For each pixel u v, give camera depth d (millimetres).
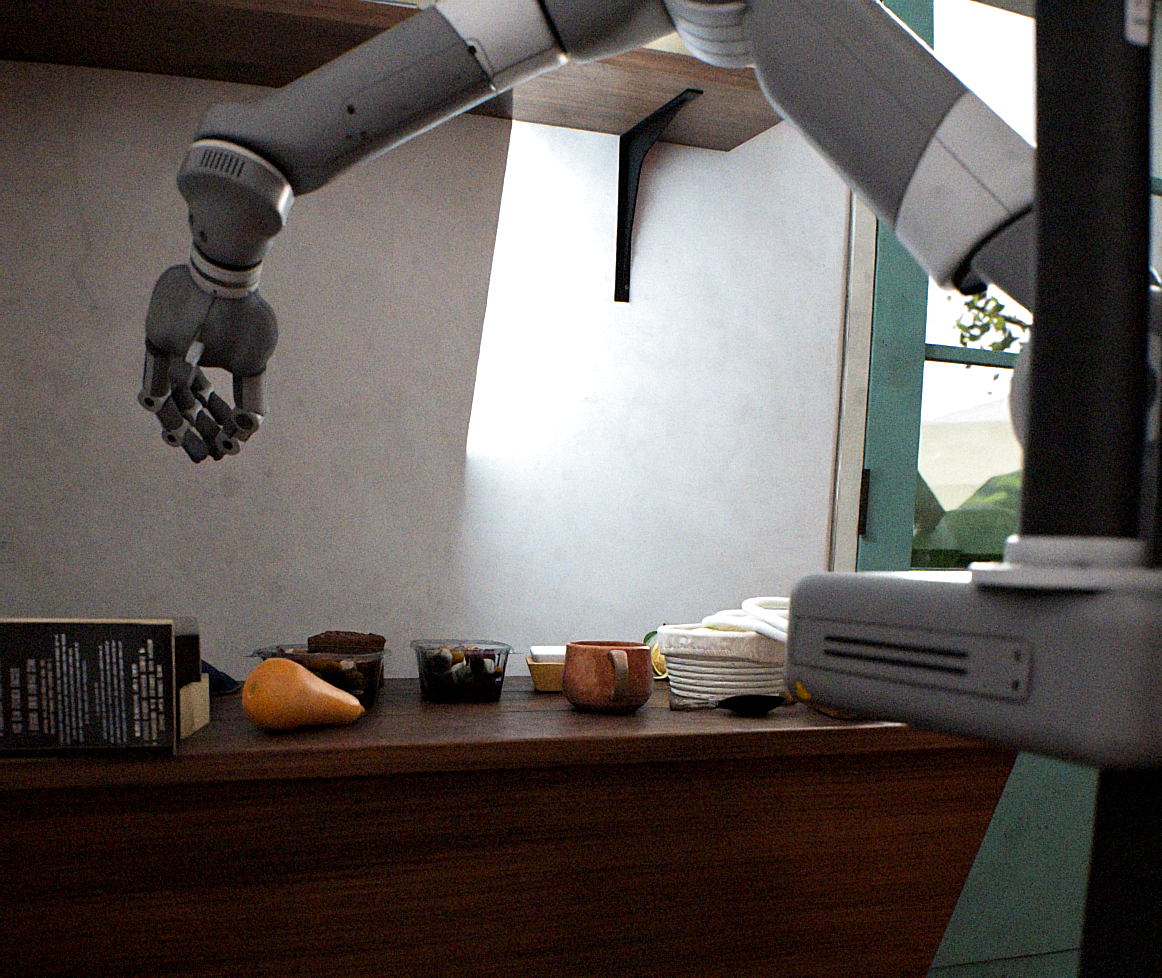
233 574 1503
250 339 1010
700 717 1189
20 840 941
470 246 1544
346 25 1253
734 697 1248
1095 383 495
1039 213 507
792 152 1675
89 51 1316
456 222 1534
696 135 1576
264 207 895
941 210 681
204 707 1072
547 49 805
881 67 687
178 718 986
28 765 903
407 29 821
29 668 891
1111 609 480
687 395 1674
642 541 1683
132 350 1428
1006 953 2023
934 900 1283
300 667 1033
